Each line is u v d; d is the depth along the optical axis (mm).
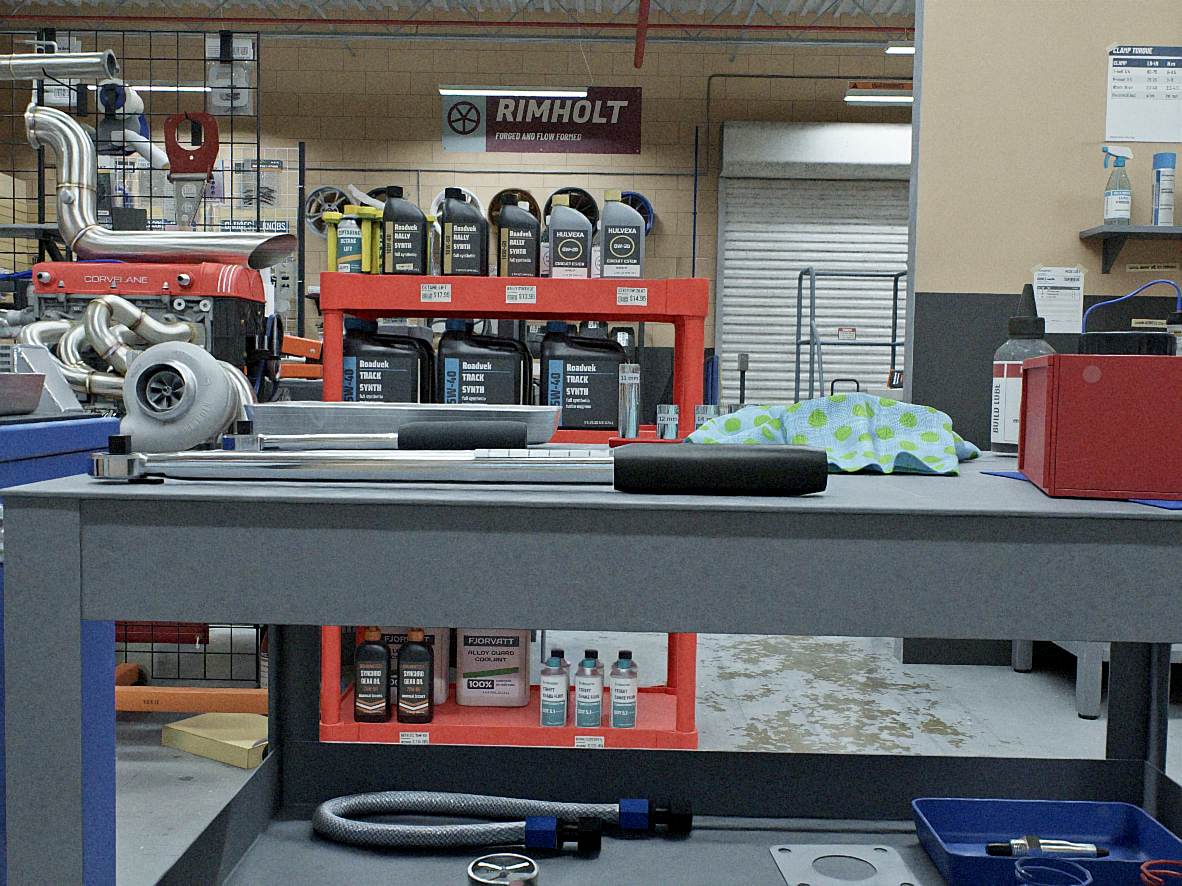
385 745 1088
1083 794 1082
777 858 987
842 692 3511
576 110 10637
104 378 2469
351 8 10625
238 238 2817
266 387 2962
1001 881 917
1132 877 915
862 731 3121
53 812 588
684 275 10719
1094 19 3758
